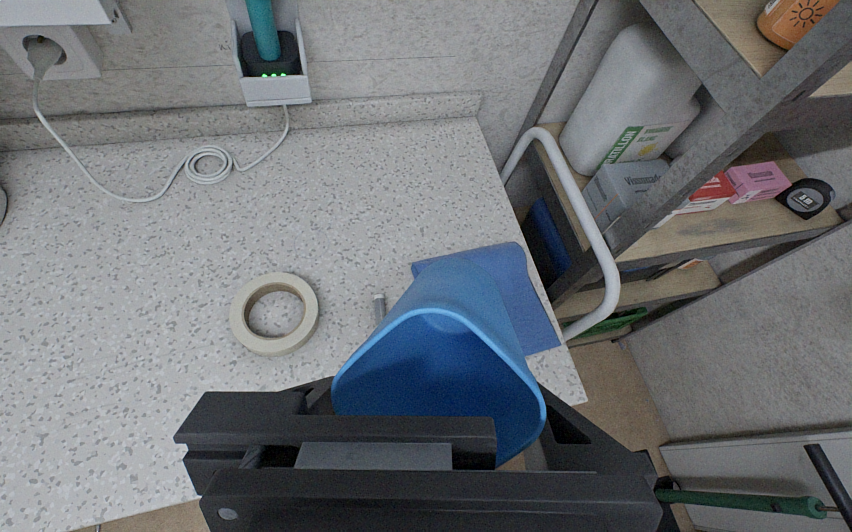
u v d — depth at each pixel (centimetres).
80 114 60.8
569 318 102.0
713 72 44.2
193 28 54.0
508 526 8.8
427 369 20.3
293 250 60.2
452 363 21.1
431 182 69.4
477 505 9.0
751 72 40.4
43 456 44.8
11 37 46.4
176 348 51.8
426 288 15.7
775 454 100.4
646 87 61.1
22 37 46.7
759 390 108.5
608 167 69.5
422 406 18.1
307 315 53.2
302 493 9.2
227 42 56.6
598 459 12.5
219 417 11.3
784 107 39.3
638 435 141.0
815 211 79.3
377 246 62.3
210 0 51.5
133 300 53.9
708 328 120.8
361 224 63.7
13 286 52.8
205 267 57.3
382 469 10.0
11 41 46.8
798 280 95.5
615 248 63.6
